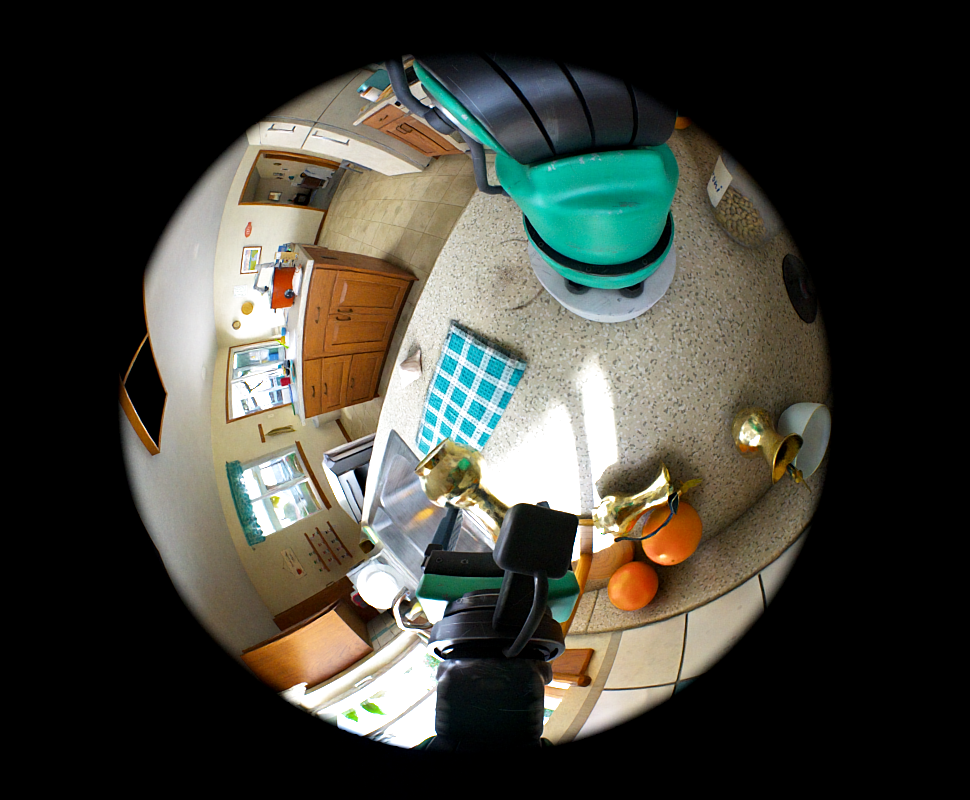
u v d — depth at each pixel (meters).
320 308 1.004
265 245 1.962
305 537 1.650
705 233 0.080
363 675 0.251
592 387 0.211
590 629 0.165
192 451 0.778
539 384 0.246
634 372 0.181
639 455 0.192
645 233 0.056
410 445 0.430
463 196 1.066
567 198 0.050
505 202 0.198
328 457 1.260
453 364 0.305
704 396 0.136
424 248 1.376
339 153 0.689
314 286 0.871
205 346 1.472
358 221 1.846
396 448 0.465
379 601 0.643
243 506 1.296
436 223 1.254
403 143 0.752
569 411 0.233
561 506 0.264
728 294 0.089
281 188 2.491
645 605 0.123
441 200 1.167
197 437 0.974
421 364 0.352
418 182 1.218
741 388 0.102
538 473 0.274
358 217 1.835
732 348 0.103
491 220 0.218
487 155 0.736
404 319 1.671
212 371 1.853
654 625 0.094
